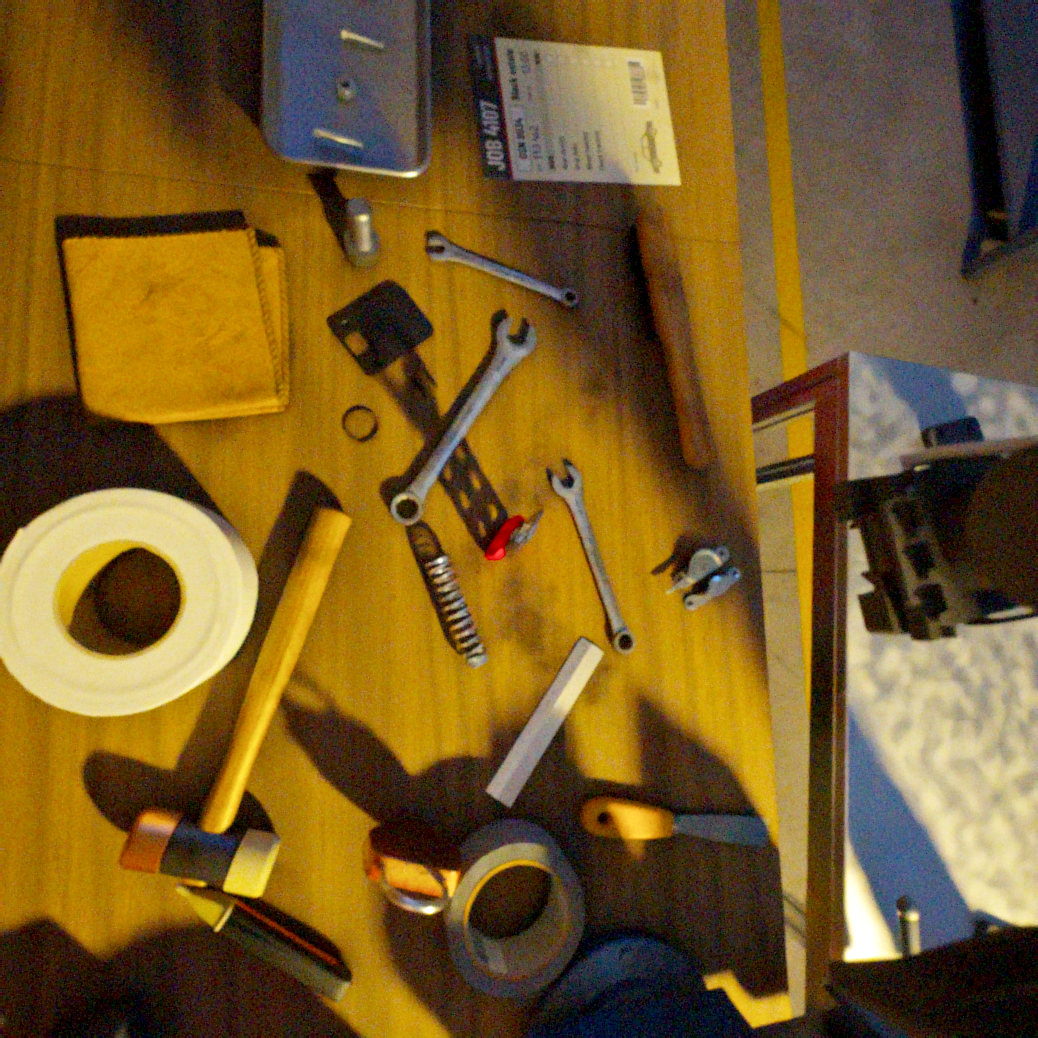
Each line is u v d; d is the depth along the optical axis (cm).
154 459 44.6
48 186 44.9
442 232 51.8
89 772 41.6
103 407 43.1
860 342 172.7
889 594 27.4
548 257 53.9
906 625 27.4
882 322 175.3
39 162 45.0
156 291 44.9
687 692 52.6
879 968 21.1
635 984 45.9
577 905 44.0
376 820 45.5
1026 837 57.4
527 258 53.4
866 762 54.2
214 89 48.5
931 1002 19.2
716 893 51.2
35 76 45.5
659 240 52.4
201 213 47.3
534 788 48.6
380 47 50.2
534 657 49.7
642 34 58.8
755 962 51.4
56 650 37.3
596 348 54.0
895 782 54.7
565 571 51.1
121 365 43.8
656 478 54.1
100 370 43.4
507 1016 46.2
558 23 56.7
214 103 48.4
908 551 26.5
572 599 51.0
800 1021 45.8
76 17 46.6
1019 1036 17.5
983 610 26.5
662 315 51.8
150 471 44.5
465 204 52.6
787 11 179.4
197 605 39.4
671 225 53.1
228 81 48.9
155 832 39.1
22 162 44.7
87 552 38.3
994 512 18.6
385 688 46.7
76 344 43.4
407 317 49.8
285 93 48.4
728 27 173.6
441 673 47.8
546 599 50.5
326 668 45.9
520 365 52.2
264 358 46.1
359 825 45.2
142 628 43.2
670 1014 44.0
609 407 53.7
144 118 47.0
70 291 43.6
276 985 42.8
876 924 52.7
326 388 48.1
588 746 50.0
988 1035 17.7
